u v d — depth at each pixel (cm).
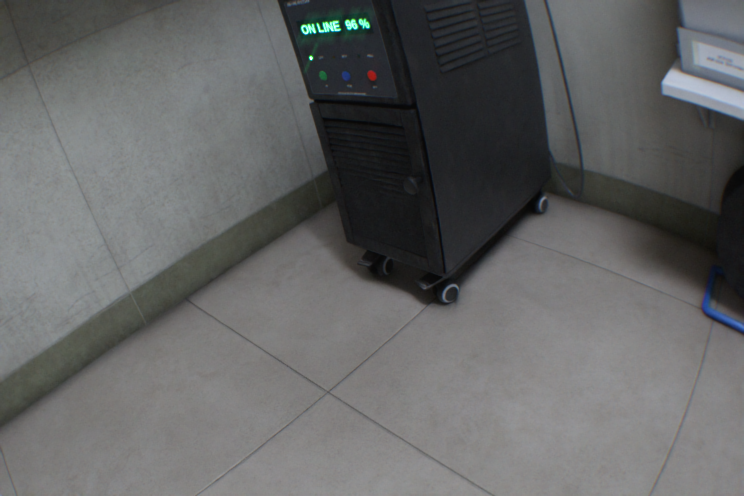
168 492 84.2
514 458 68.0
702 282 76.0
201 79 115.5
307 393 93.8
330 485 76.2
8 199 98.8
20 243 103.6
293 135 136.2
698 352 64.8
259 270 133.2
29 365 113.3
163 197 120.8
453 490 68.0
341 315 108.7
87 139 105.0
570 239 103.6
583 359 76.8
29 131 96.5
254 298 123.7
